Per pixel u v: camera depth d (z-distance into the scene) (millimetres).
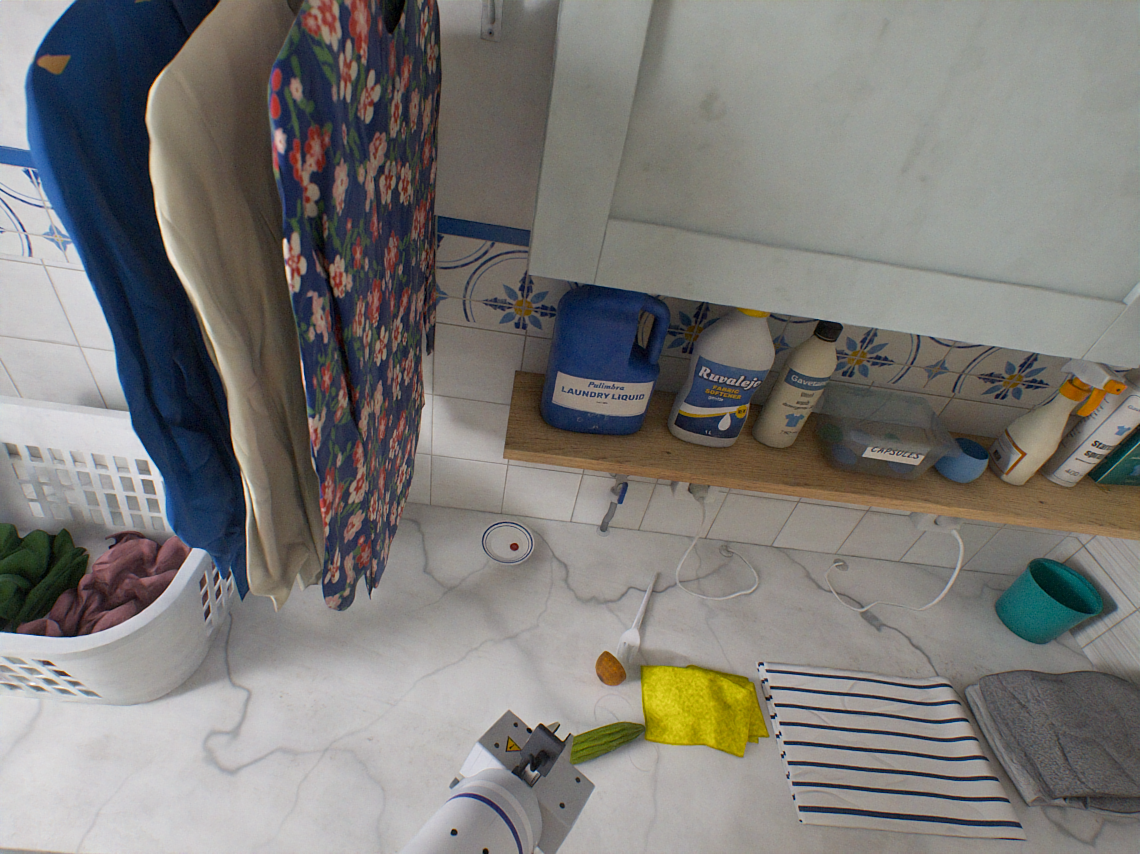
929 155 448
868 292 514
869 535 1241
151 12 369
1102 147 441
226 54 350
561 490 1176
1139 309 517
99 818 737
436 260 866
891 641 1127
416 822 785
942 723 1003
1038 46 401
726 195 471
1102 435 909
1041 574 1206
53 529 1023
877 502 884
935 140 441
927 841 864
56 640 639
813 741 947
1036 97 421
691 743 914
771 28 398
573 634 1035
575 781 673
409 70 531
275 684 893
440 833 516
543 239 490
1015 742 939
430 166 702
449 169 790
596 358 793
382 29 434
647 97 427
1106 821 927
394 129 519
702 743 920
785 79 418
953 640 1152
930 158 449
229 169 379
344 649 951
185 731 826
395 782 817
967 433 1054
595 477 1150
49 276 899
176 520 476
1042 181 458
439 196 813
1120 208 469
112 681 756
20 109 755
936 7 389
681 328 929
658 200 475
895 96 423
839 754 938
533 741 618
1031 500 929
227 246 390
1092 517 920
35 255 877
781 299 520
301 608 994
